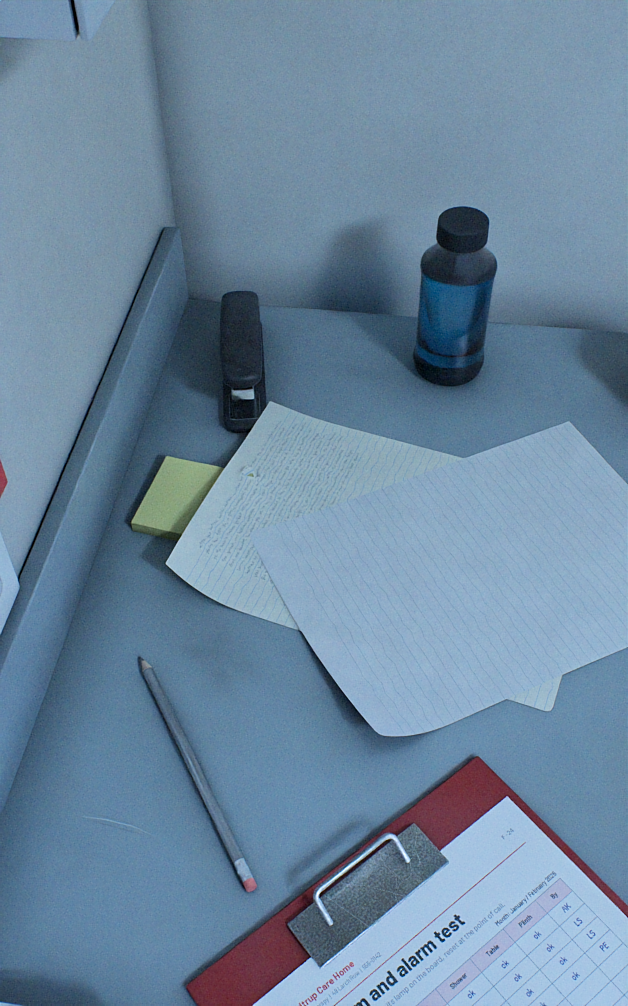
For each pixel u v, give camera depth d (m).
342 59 0.871
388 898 0.626
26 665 0.690
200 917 0.628
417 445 0.886
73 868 0.650
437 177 0.937
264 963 0.606
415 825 0.655
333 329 0.991
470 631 0.759
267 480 0.854
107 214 0.812
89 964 0.612
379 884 0.631
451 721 0.711
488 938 0.611
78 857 0.655
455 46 0.849
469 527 0.824
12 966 0.613
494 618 0.766
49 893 0.640
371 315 1.003
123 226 0.855
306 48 0.869
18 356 0.668
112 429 0.823
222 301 0.953
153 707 0.724
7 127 0.620
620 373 0.940
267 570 0.798
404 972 0.600
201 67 0.894
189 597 0.786
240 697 0.728
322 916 0.615
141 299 0.897
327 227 0.992
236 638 0.760
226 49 0.879
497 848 0.647
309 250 1.014
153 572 0.802
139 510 0.831
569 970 0.599
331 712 0.718
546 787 0.679
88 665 0.748
